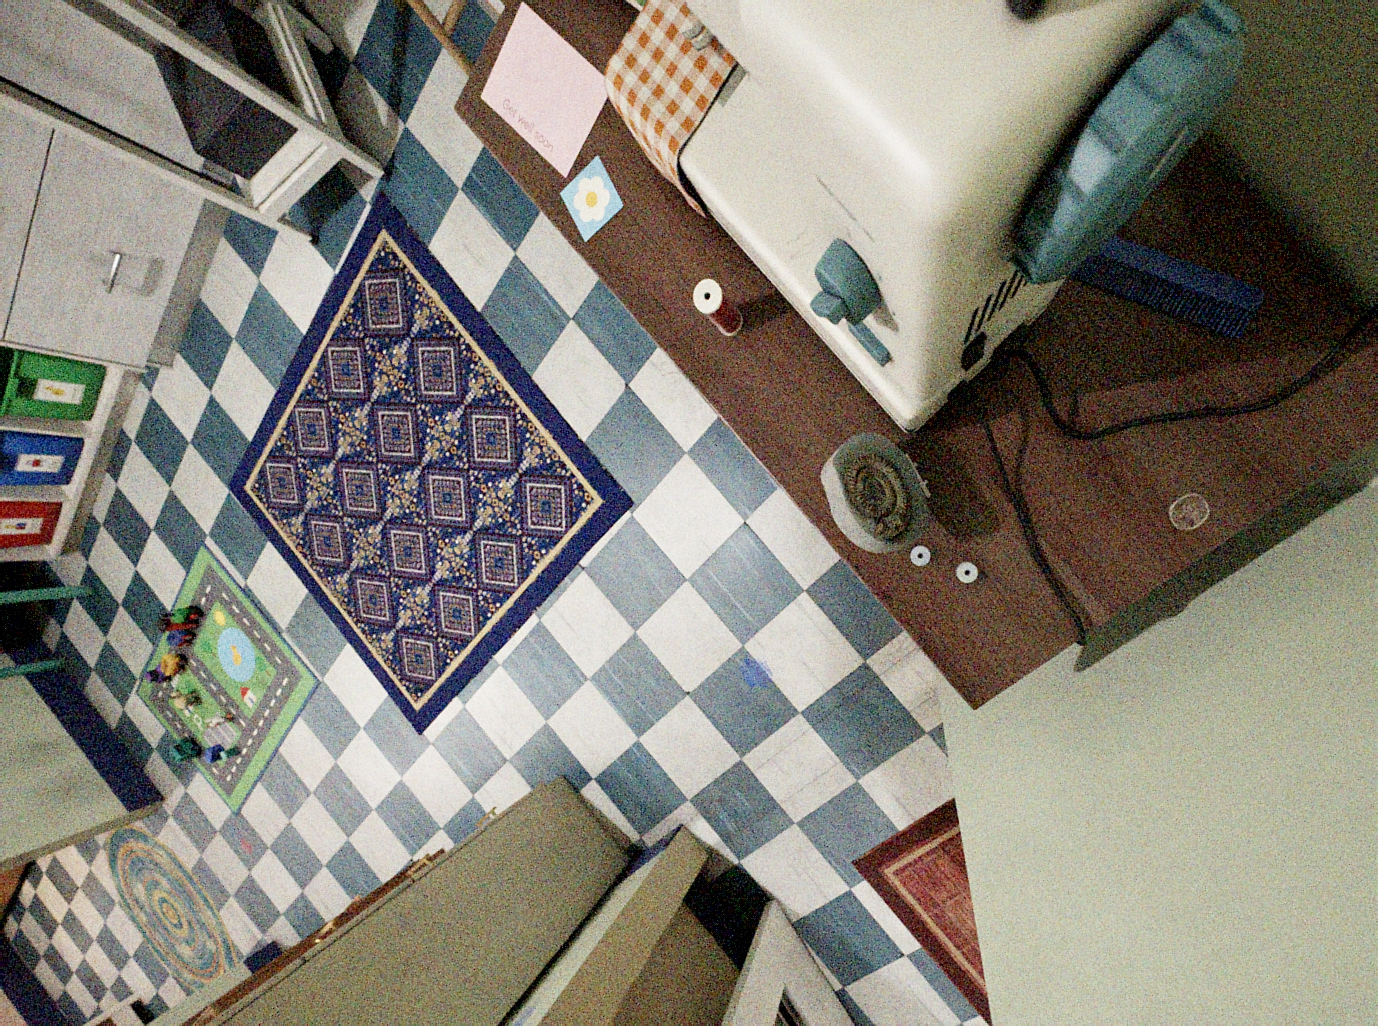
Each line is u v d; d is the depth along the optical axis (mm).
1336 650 316
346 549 1626
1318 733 279
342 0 1279
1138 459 361
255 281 1529
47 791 1997
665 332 440
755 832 1396
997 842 399
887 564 424
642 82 330
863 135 122
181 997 2516
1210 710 351
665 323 438
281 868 2065
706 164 331
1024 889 339
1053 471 377
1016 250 158
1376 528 382
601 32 409
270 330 1548
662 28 321
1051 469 377
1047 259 147
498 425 1380
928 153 115
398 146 1311
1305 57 264
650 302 439
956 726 641
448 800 1715
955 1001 1320
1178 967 234
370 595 1634
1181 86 108
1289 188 316
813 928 1401
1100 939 272
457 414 1411
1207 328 337
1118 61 114
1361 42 243
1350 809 236
